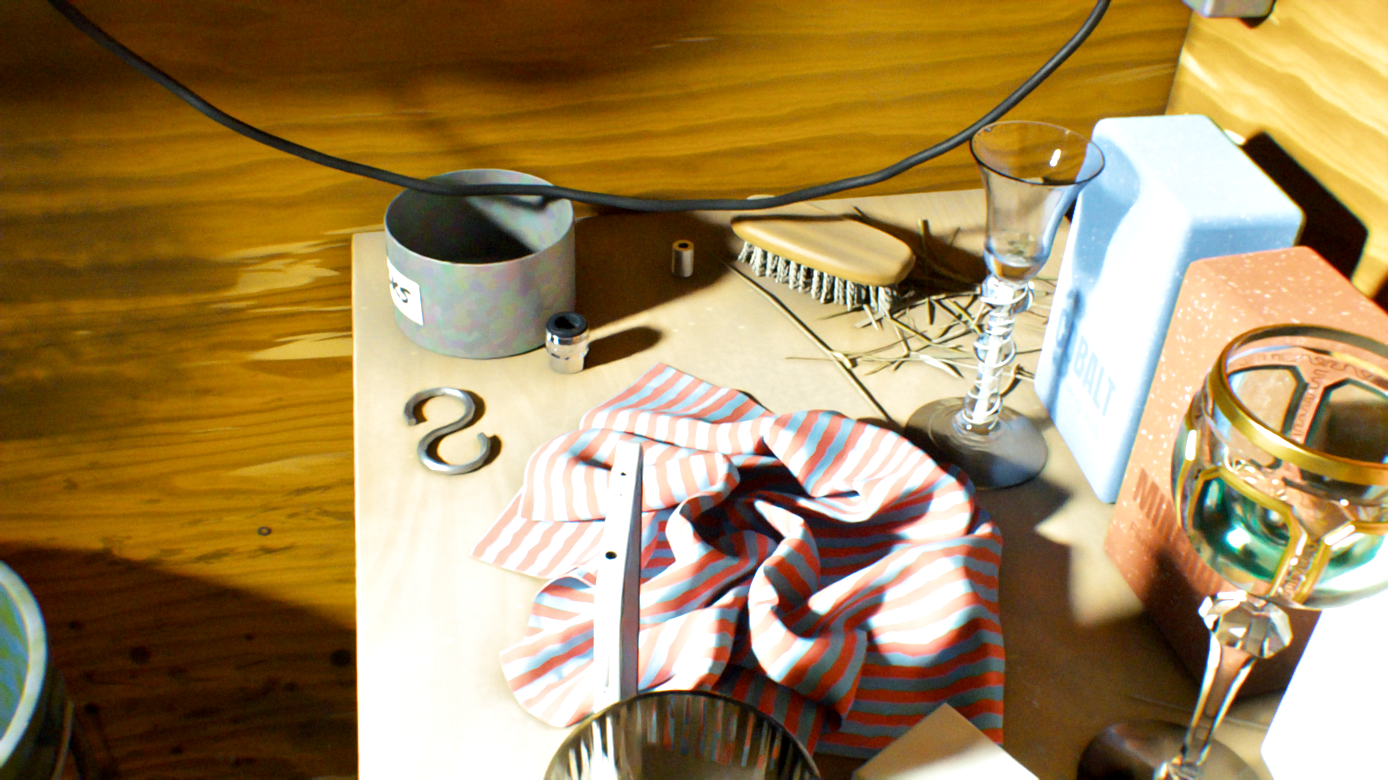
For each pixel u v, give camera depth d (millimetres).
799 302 816
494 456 696
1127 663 603
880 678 584
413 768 545
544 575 626
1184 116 661
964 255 865
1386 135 604
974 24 861
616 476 432
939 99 888
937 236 882
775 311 808
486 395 735
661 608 578
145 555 982
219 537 986
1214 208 592
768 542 626
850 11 838
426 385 740
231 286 866
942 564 595
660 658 568
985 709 563
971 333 798
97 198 814
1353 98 623
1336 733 508
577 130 850
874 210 905
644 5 810
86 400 894
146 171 810
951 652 587
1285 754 543
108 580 989
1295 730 535
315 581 1029
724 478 625
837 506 653
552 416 723
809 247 797
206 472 949
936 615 597
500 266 724
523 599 619
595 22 810
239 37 773
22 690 895
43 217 814
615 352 770
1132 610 628
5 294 838
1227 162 625
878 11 842
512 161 853
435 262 723
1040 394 744
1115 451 662
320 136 818
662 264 843
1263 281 547
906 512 654
